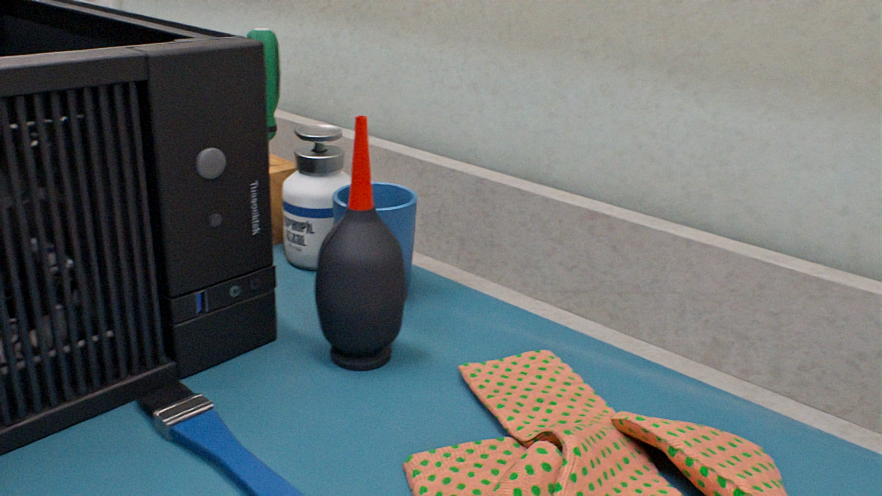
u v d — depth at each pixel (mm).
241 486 367
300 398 443
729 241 480
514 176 588
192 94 406
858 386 439
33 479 372
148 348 434
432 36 605
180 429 397
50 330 427
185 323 444
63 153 369
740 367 483
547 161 565
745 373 482
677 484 388
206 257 442
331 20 674
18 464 382
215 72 412
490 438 416
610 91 517
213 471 383
